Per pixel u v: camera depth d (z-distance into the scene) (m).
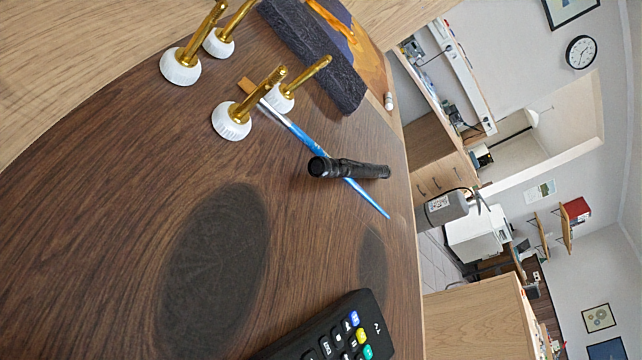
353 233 0.198
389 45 0.729
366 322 0.135
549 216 2.959
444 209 1.708
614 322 2.209
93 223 0.073
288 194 0.161
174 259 0.092
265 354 0.091
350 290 0.167
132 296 0.074
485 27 1.601
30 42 0.067
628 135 1.882
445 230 3.295
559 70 1.678
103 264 0.071
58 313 0.053
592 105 2.484
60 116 0.074
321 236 0.168
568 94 3.069
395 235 0.254
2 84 0.056
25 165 0.059
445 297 1.129
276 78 0.117
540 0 1.358
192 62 0.122
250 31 0.205
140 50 0.114
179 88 0.126
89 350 0.056
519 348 0.771
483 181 7.108
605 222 2.896
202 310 0.092
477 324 0.947
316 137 0.215
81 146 0.078
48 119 0.070
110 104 0.092
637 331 1.928
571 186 2.531
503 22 1.543
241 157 0.143
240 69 0.174
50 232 0.060
